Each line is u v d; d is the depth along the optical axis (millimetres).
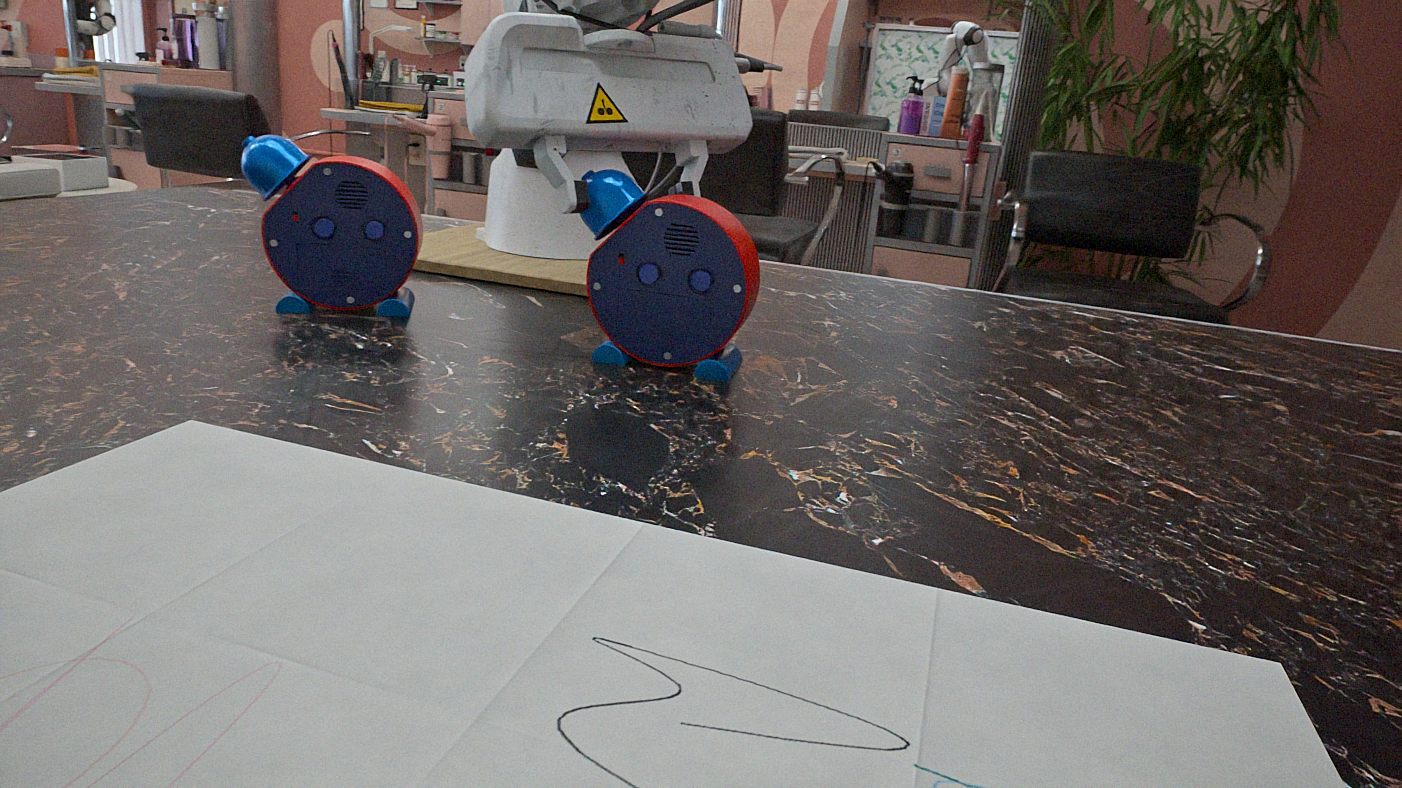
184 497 375
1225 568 394
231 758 237
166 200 1124
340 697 265
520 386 550
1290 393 690
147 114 2823
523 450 456
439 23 3555
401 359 582
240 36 3872
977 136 2625
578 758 249
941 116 2988
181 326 610
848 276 1008
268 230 646
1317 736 284
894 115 3093
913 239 2863
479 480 417
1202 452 540
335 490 394
